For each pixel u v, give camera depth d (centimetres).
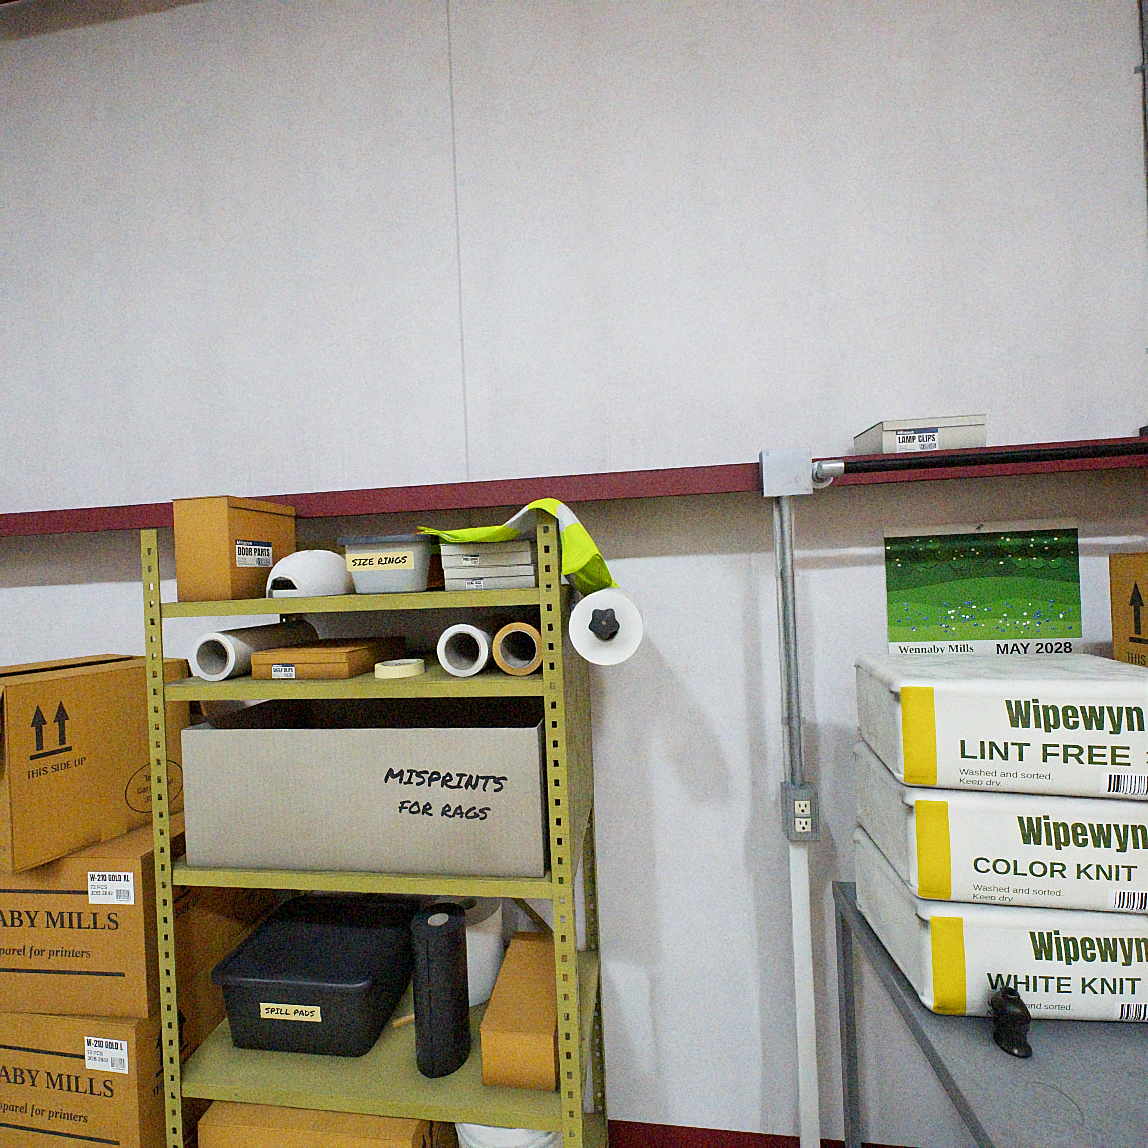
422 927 114.0
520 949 131.0
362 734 107.9
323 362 156.8
